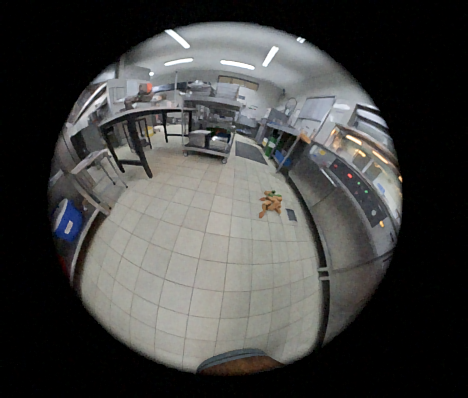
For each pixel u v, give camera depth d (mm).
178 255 475
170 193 770
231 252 565
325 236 553
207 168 1152
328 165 599
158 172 920
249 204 890
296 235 748
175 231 571
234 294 380
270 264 538
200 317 247
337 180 495
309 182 893
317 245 694
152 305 213
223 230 662
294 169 1212
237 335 172
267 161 1898
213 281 419
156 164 1016
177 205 710
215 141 1100
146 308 181
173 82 1832
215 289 387
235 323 240
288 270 509
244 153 1855
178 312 239
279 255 593
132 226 481
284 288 409
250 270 498
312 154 831
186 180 924
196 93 599
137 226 498
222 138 1248
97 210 306
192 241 559
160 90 1900
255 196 988
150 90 430
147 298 231
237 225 713
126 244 386
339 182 471
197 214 702
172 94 2321
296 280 447
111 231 377
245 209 838
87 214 227
